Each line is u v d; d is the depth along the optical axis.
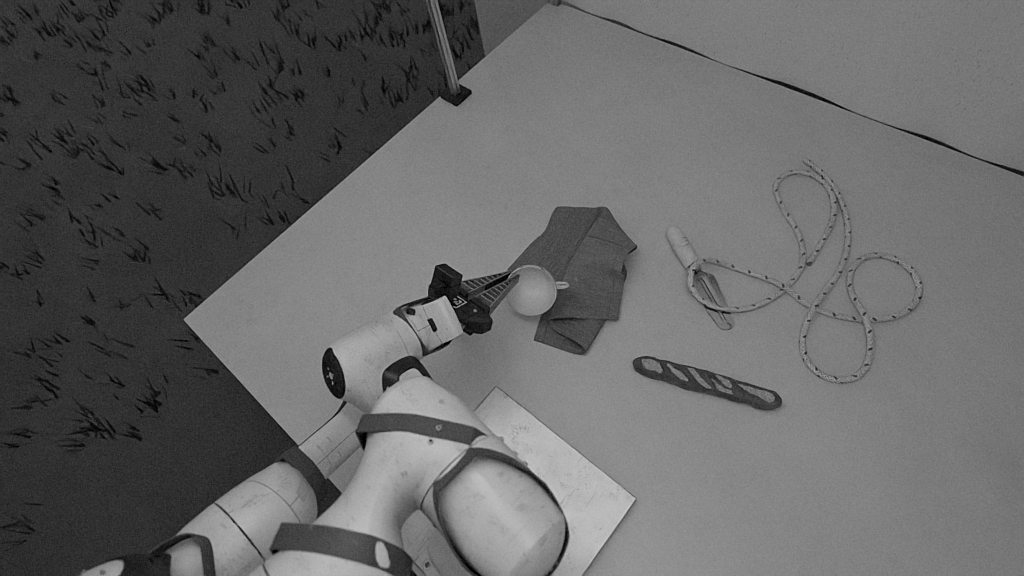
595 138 1.239
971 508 0.780
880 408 0.865
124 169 2.800
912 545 0.768
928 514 0.784
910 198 1.046
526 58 1.413
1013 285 0.933
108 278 2.440
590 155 1.216
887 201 1.050
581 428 0.916
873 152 1.112
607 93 1.306
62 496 1.948
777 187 1.090
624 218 1.118
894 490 0.805
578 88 1.329
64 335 2.313
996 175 1.045
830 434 0.856
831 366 0.909
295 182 2.575
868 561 0.766
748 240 1.051
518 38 1.459
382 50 2.992
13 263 2.573
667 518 0.830
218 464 1.925
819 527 0.795
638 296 1.024
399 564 0.474
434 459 0.520
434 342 0.782
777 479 0.835
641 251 1.073
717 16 1.226
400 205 1.222
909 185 1.061
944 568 0.750
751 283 1.005
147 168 2.778
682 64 1.320
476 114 1.335
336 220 1.227
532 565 0.482
